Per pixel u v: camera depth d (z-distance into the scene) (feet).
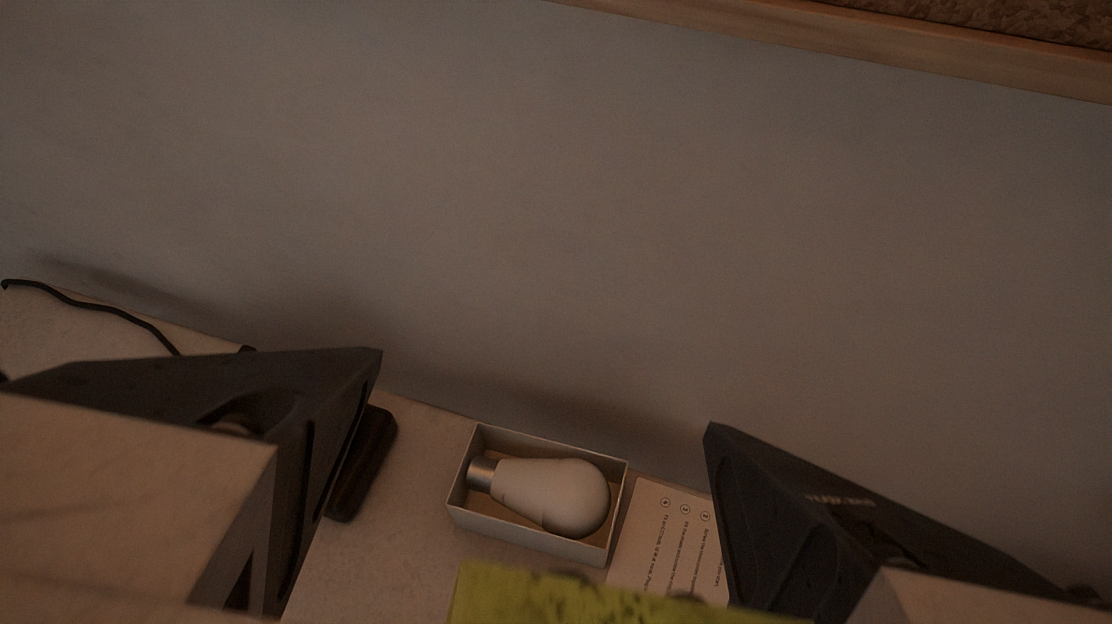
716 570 1.699
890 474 1.643
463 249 1.489
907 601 0.249
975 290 1.102
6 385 0.247
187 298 2.235
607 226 1.273
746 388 1.554
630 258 1.325
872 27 0.782
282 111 1.322
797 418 1.583
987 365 1.231
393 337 1.955
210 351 2.079
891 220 1.047
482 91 1.113
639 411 1.815
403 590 1.685
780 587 0.333
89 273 2.348
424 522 1.779
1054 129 0.854
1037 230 0.976
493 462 1.723
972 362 1.238
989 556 0.322
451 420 1.941
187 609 0.175
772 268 1.216
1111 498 1.425
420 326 1.845
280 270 1.857
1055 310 1.080
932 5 0.762
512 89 1.089
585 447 2.123
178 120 1.460
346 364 0.392
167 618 0.172
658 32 0.927
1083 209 0.927
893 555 0.289
